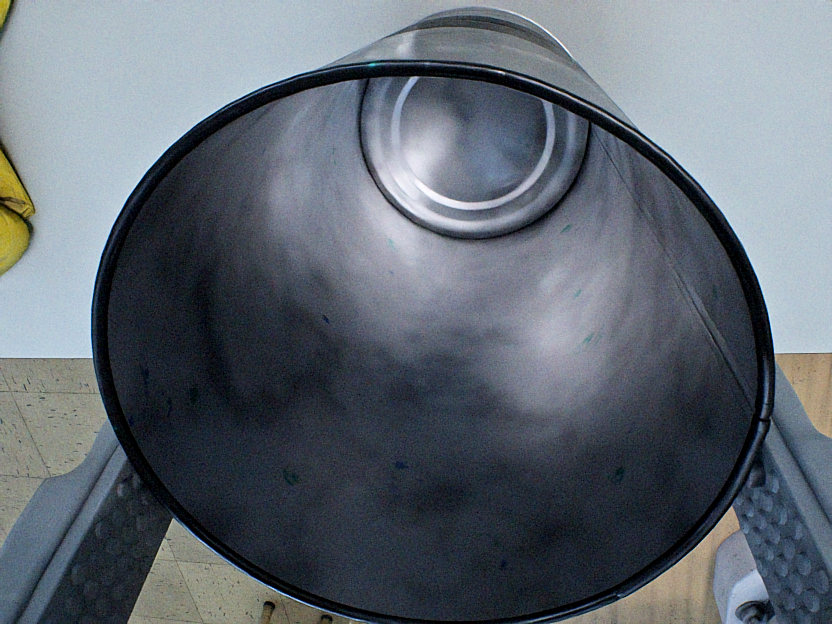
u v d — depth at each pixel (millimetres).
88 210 306
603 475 129
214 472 121
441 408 176
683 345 120
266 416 142
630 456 125
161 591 1892
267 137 137
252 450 133
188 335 123
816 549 74
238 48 260
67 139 289
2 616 78
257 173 146
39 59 271
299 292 180
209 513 115
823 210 262
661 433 119
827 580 71
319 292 190
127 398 102
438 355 200
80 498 96
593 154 244
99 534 94
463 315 223
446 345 205
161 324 112
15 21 264
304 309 178
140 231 89
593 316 178
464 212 280
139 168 292
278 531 124
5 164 290
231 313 142
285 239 178
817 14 226
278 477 134
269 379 150
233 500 121
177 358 119
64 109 282
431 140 267
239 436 132
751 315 78
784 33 231
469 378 188
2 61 273
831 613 70
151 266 102
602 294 180
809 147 251
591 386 155
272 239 169
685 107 250
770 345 79
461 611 118
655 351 134
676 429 114
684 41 238
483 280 247
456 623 116
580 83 97
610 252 188
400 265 245
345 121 239
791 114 245
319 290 191
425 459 157
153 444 108
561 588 114
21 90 280
